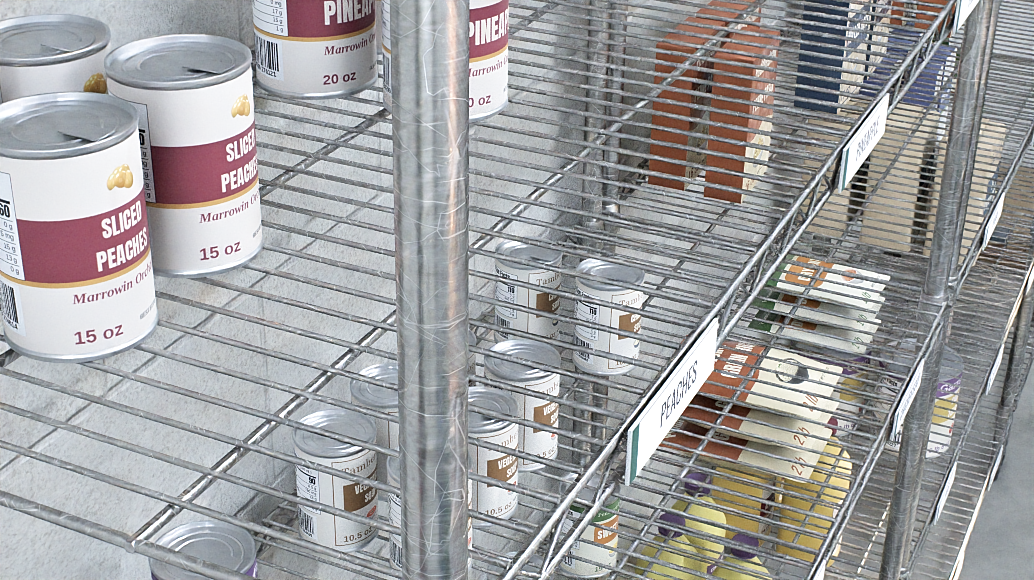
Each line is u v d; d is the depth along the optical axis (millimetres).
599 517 1910
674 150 1967
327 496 1281
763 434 2097
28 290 743
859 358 2950
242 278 1286
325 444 1279
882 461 3268
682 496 1393
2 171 716
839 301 2398
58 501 1123
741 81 1883
